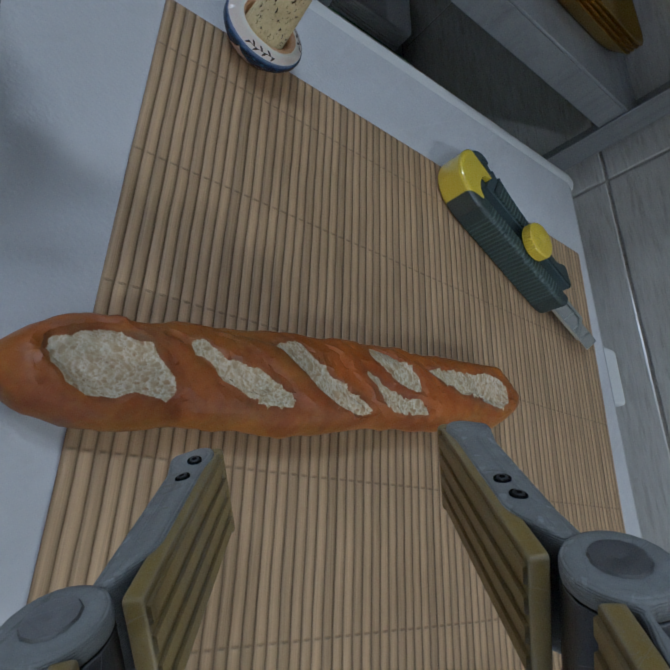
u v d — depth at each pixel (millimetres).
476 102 745
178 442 184
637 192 528
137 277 193
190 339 173
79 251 186
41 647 71
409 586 229
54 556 152
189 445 187
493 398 268
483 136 406
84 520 159
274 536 197
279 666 183
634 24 515
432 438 266
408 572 231
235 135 243
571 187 491
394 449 247
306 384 193
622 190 541
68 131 196
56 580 150
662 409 470
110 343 159
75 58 207
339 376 206
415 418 230
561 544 84
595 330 430
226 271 218
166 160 215
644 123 518
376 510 230
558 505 318
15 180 179
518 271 347
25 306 169
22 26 197
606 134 533
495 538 93
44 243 179
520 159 436
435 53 846
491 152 406
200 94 237
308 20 309
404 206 309
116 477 168
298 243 248
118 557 92
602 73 485
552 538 85
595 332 429
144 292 193
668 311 482
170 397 164
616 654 63
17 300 168
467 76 772
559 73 461
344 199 277
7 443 155
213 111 239
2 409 157
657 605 68
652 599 68
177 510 105
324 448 223
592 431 371
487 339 322
